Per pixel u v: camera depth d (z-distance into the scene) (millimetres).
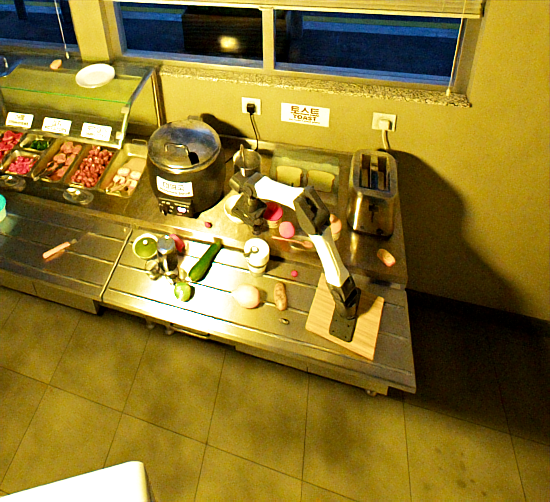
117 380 2307
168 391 2242
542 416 2007
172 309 1739
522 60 1741
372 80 2036
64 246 2018
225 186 2159
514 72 1770
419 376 2184
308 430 2052
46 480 2001
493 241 2138
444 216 2164
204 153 1952
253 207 1819
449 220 2165
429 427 2016
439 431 2000
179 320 1704
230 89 2241
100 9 2291
